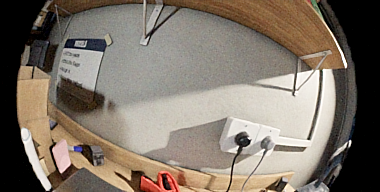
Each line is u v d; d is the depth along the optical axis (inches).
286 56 12.07
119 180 9.83
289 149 12.97
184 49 12.24
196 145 12.91
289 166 13.22
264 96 12.48
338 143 12.89
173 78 12.45
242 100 12.53
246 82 12.40
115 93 12.61
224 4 9.31
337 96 12.19
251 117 12.65
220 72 12.36
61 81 12.42
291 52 12.00
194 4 10.71
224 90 12.48
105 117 12.82
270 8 6.91
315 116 12.59
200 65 12.34
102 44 12.06
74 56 12.12
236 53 12.20
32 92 2.87
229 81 12.41
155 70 12.41
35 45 5.61
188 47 12.22
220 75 12.38
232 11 10.02
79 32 12.01
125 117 12.78
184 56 12.29
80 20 11.83
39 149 3.13
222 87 12.46
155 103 12.63
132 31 12.10
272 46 12.03
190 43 12.18
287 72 12.22
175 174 12.34
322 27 3.82
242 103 12.55
